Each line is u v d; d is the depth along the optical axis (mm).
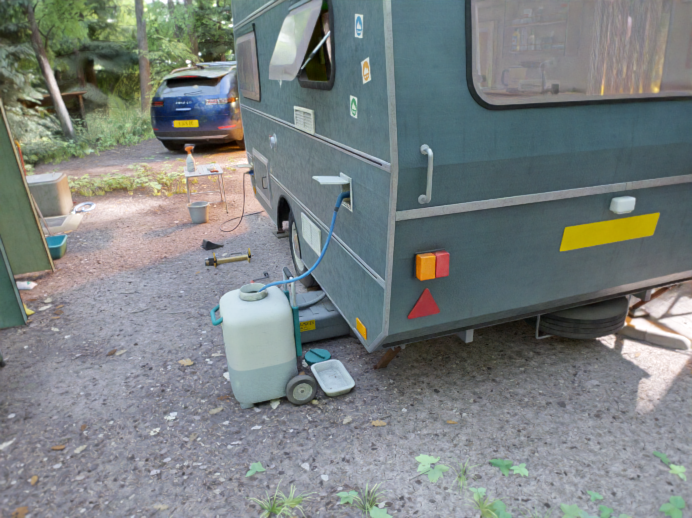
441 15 1591
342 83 2024
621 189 2032
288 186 3332
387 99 1634
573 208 2007
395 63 1581
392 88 1595
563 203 1977
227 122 9164
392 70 1581
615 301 2683
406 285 1910
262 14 3325
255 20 3590
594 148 1901
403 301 1942
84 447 2162
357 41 1803
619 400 2332
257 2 3427
